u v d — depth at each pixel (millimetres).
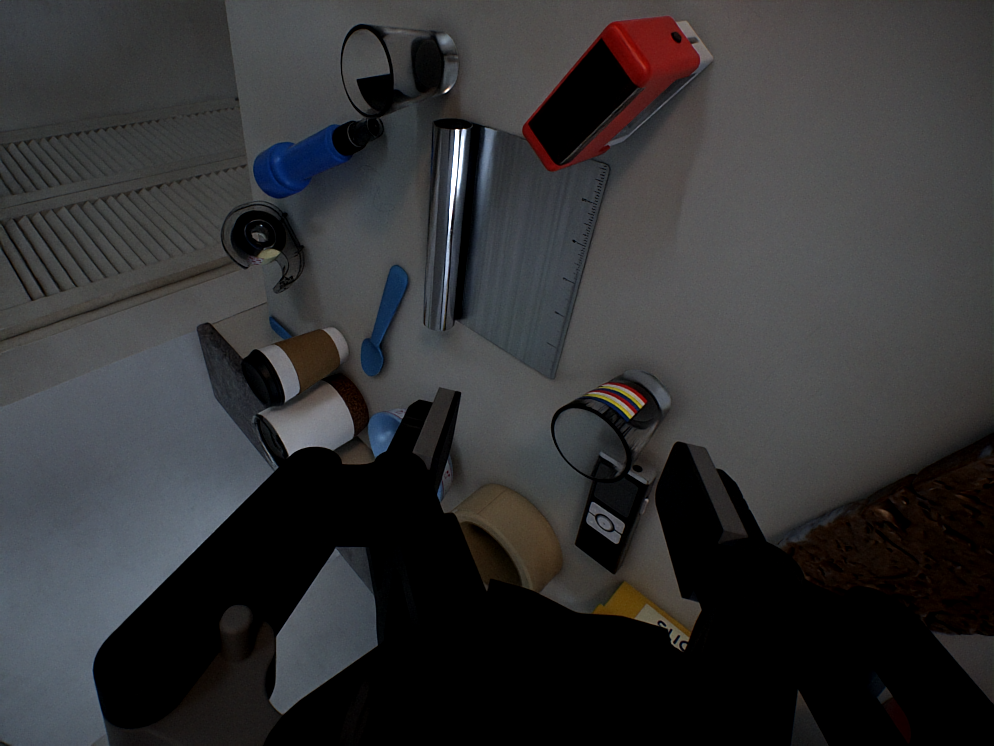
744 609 86
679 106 235
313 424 569
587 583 432
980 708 80
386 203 426
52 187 1137
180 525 1083
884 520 230
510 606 88
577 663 80
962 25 165
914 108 180
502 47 289
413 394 520
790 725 69
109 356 787
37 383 736
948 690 83
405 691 73
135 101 1578
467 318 407
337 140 400
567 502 409
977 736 76
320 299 591
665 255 268
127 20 1458
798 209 217
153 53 1543
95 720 1254
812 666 100
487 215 347
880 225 200
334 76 410
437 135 318
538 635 83
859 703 98
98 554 967
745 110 217
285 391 532
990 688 237
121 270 937
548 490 420
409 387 521
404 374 518
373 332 509
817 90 197
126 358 788
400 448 131
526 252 335
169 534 1074
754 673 76
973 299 189
